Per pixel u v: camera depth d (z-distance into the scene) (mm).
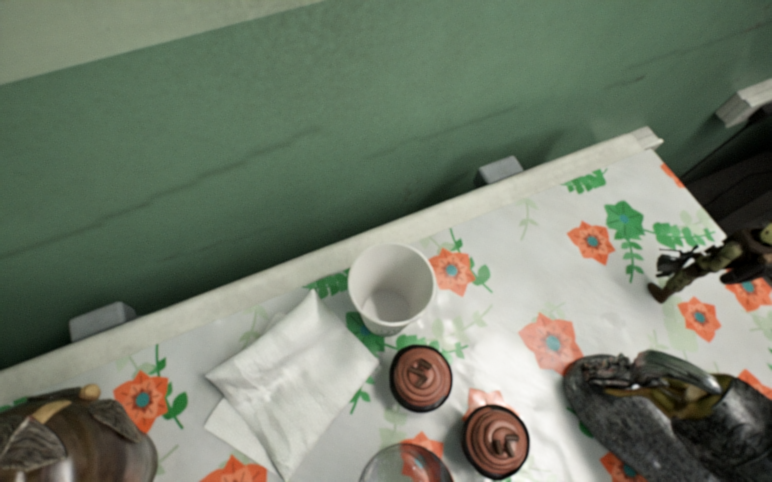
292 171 501
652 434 425
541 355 467
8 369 448
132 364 450
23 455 271
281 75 374
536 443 430
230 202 503
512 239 526
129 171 396
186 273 604
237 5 304
